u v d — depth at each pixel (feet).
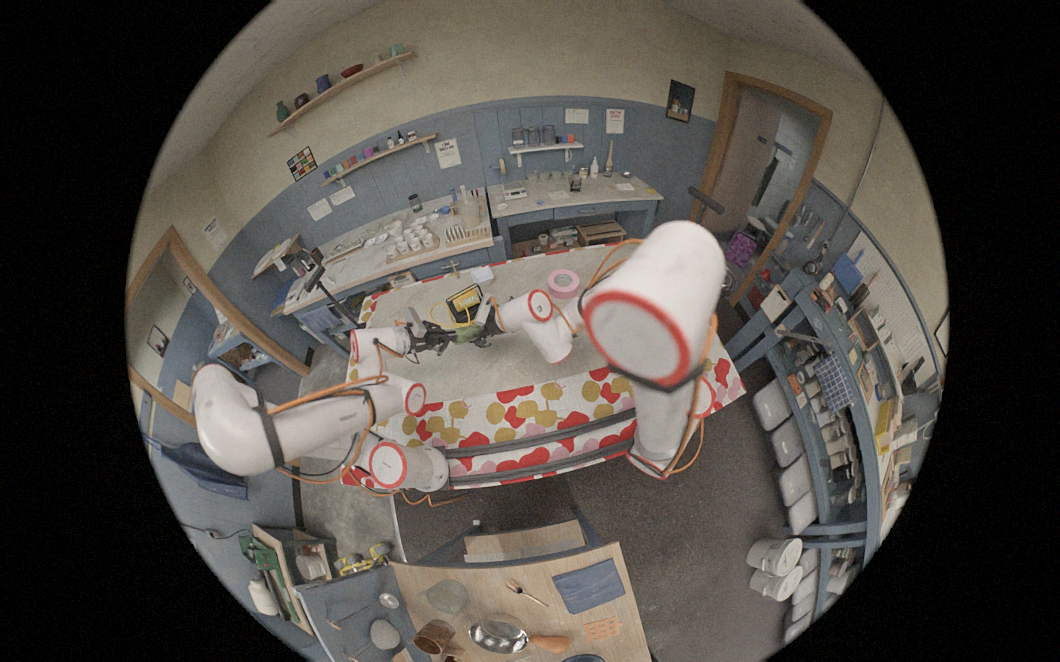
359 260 3.820
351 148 3.200
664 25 1.842
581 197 4.445
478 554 2.453
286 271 4.627
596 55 2.786
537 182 5.013
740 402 4.387
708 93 3.299
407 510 3.515
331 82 1.752
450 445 2.139
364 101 2.507
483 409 2.371
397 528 3.202
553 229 6.237
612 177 5.144
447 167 4.451
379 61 1.788
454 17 1.642
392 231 3.951
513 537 2.667
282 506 2.211
